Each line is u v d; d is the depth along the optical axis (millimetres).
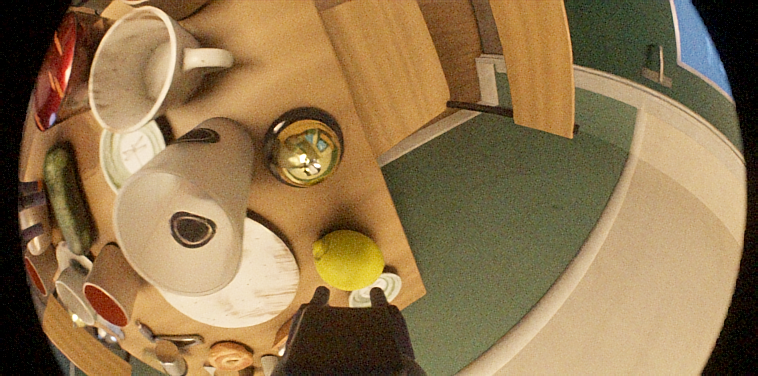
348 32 419
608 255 364
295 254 280
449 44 997
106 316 95
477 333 391
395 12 434
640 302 231
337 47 427
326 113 209
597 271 356
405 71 521
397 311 139
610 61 470
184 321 235
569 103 311
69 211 64
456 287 491
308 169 179
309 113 198
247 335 306
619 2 252
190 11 100
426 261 576
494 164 779
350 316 69
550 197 575
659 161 394
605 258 364
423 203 748
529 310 380
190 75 108
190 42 94
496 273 479
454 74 1095
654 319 175
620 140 564
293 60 181
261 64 169
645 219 349
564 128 355
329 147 187
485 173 758
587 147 661
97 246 122
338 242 247
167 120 144
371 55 467
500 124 985
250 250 239
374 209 304
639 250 312
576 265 392
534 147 774
